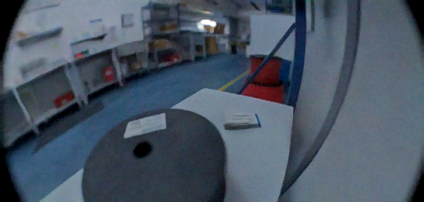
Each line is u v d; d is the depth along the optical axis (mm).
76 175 155
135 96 1437
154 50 2429
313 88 351
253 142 294
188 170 127
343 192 65
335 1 116
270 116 386
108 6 1395
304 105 471
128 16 1830
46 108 831
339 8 110
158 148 157
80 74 1406
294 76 377
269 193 170
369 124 61
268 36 1274
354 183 56
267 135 310
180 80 1850
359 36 75
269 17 1140
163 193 98
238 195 177
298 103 667
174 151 153
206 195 99
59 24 696
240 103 476
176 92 1420
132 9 1905
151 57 2901
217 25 3758
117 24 1772
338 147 117
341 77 138
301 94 607
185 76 2037
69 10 745
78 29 1073
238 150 276
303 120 428
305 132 348
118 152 142
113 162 124
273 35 1233
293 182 268
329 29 182
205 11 3502
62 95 1058
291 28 312
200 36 3188
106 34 1593
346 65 118
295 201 185
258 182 195
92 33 1367
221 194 177
